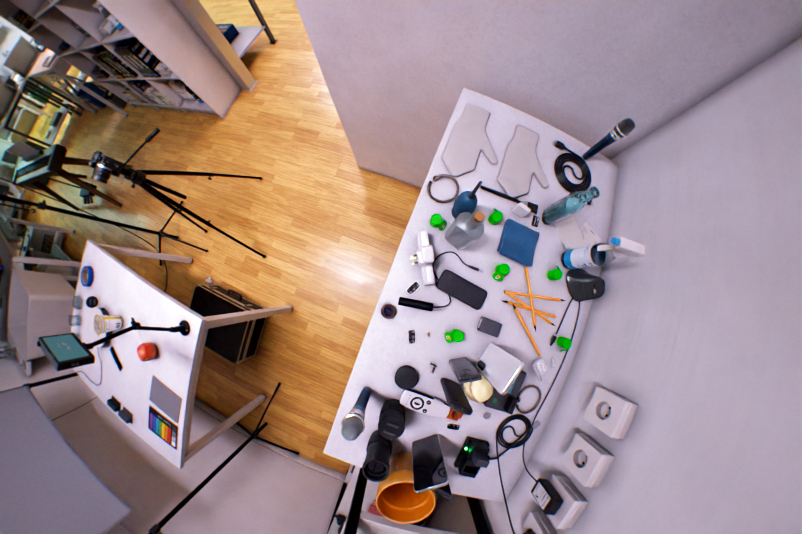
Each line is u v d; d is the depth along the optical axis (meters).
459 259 0.542
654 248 0.389
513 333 0.537
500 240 0.542
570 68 0.404
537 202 0.550
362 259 1.439
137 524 0.464
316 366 1.410
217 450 1.090
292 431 1.389
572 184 0.550
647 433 0.275
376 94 0.755
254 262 1.428
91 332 0.617
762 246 0.169
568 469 0.361
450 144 0.545
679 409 0.240
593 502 0.299
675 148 0.355
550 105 0.536
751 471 0.106
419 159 1.122
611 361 0.420
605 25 0.272
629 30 0.253
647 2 0.189
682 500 0.168
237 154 1.455
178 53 0.859
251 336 1.298
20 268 0.981
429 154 1.046
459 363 0.494
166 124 1.459
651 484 0.223
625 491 0.257
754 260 0.180
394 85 0.686
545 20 0.324
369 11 0.429
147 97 1.265
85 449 0.549
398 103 0.772
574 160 0.554
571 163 0.557
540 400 0.525
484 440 0.524
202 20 0.809
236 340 1.211
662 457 0.230
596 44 0.318
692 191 0.308
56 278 0.812
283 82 1.482
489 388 0.464
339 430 0.522
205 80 1.142
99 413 0.759
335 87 0.768
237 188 1.445
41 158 0.709
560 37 0.345
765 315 0.153
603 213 0.553
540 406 0.529
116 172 0.548
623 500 0.251
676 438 0.224
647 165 0.442
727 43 0.150
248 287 1.421
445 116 0.761
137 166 1.441
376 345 0.531
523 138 0.547
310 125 1.469
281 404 1.396
